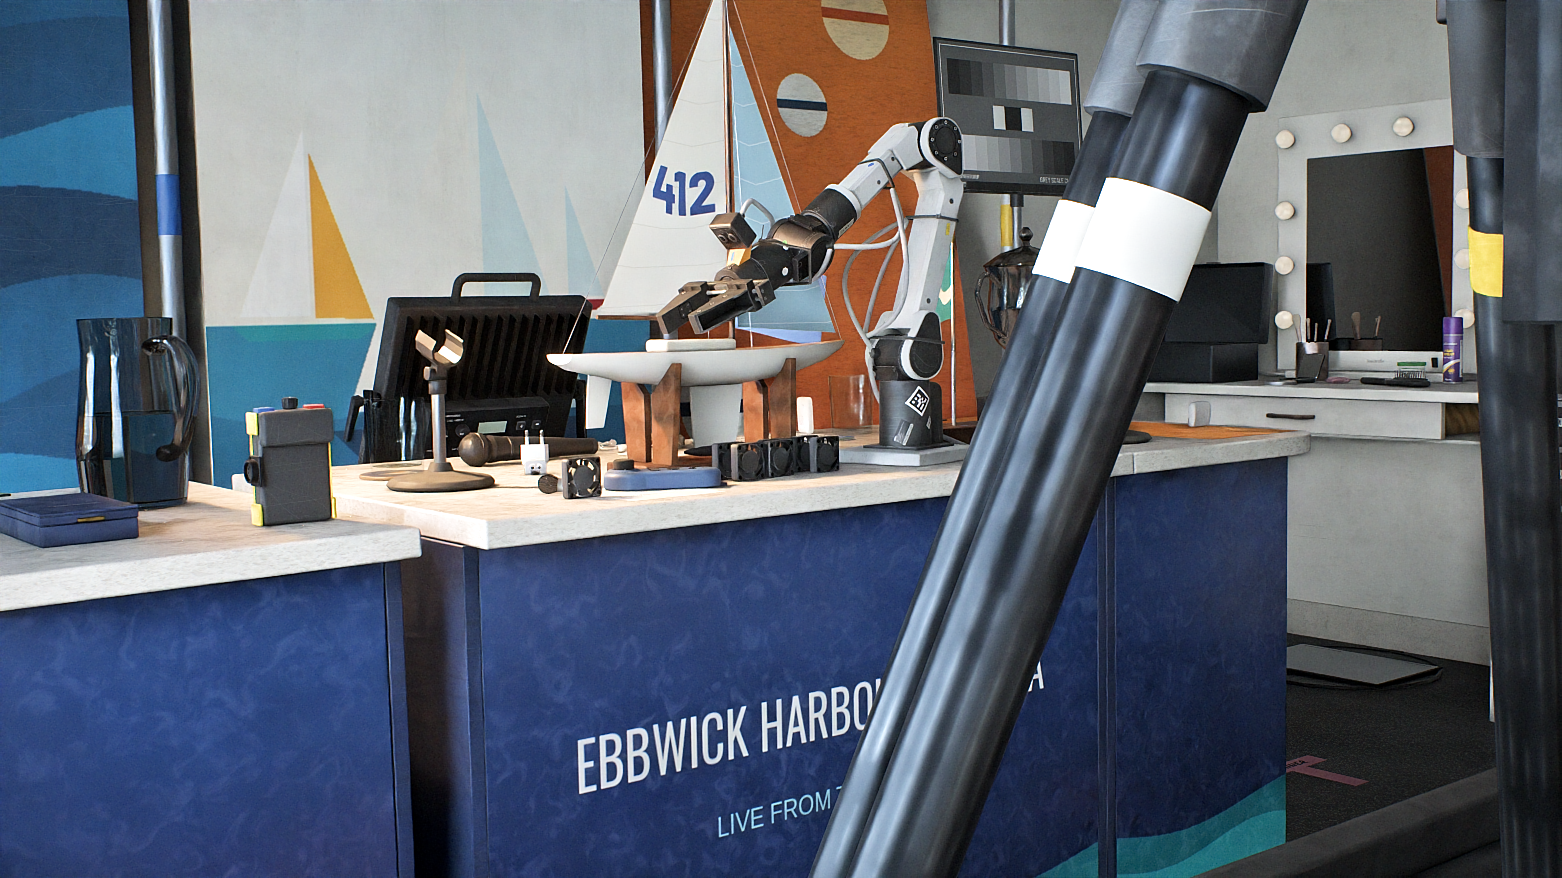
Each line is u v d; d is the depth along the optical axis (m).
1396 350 4.371
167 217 2.739
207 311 2.800
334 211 2.933
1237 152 4.866
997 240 4.359
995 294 2.607
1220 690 2.510
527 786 1.764
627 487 1.899
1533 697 0.504
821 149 3.834
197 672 1.537
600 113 3.267
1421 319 4.310
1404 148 4.319
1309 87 4.665
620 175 3.301
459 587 1.713
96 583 1.429
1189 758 2.471
